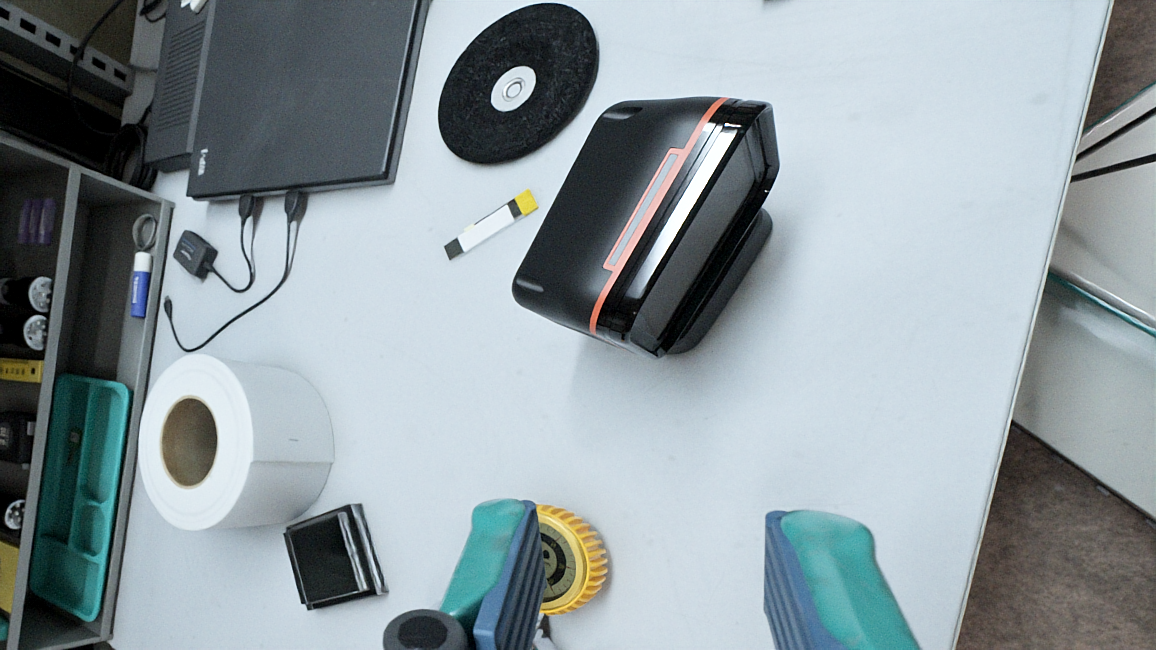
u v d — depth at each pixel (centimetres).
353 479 51.4
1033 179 26.2
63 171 65.8
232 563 61.8
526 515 13.2
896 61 29.5
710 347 34.1
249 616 59.5
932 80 28.6
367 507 50.2
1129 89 65.5
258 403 47.8
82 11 88.7
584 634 37.8
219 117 62.0
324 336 54.8
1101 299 53.9
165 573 70.0
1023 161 26.4
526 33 41.6
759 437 32.3
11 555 67.6
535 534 13.6
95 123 87.3
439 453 45.8
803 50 32.0
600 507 37.6
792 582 9.7
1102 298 53.6
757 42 33.5
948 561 27.2
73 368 81.6
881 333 29.2
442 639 10.6
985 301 26.9
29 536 67.1
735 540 32.7
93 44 90.6
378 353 50.4
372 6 50.1
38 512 81.5
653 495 35.6
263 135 57.7
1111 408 56.2
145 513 73.7
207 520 49.3
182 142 66.8
